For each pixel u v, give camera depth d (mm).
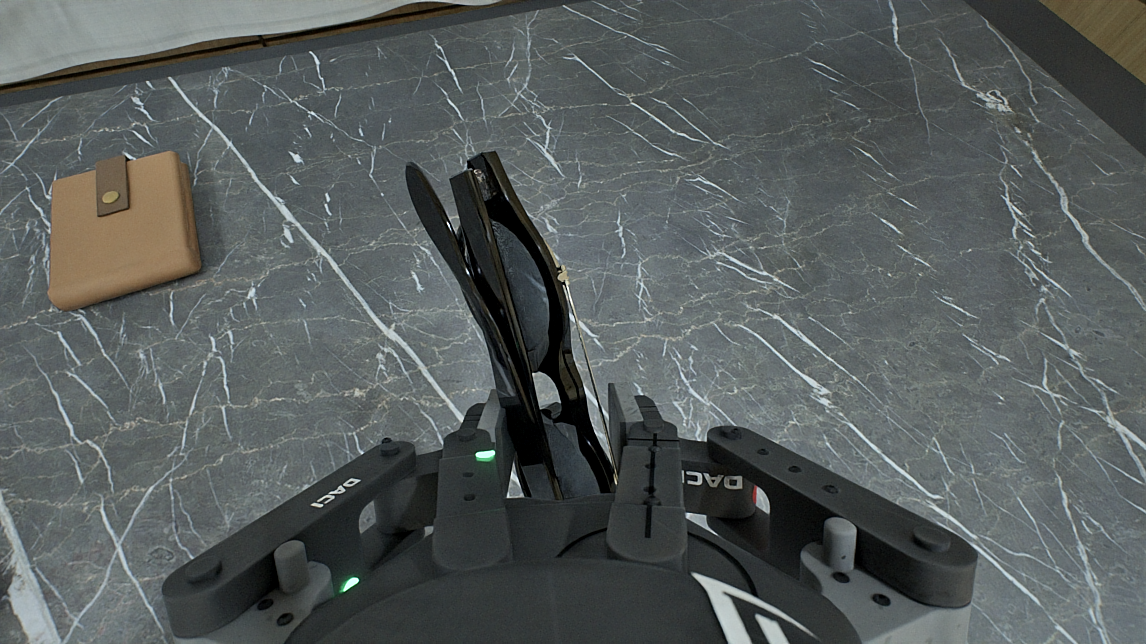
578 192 437
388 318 379
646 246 412
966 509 321
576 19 548
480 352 367
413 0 559
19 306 380
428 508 132
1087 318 386
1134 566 307
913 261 408
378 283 393
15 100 483
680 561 76
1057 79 513
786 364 365
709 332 377
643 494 96
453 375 359
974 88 504
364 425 342
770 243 414
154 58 656
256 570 92
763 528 125
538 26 542
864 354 370
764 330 378
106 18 482
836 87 503
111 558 303
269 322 376
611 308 385
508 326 148
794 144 466
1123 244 418
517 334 148
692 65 515
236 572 89
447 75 504
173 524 312
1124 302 392
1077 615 295
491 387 355
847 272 402
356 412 346
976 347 373
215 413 344
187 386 353
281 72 504
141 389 352
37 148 454
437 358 365
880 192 441
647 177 446
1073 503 324
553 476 153
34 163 445
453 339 372
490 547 80
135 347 366
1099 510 322
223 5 503
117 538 308
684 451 134
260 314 379
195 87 492
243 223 418
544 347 157
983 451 338
